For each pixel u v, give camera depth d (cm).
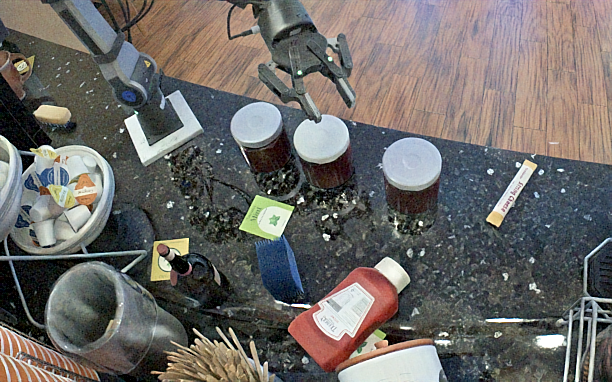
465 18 246.7
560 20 242.8
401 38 234.5
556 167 68.5
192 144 73.9
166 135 73.3
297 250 58.6
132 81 64.1
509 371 43.9
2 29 96.1
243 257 57.3
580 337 38.0
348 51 59.8
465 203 64.4
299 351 46.8
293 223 62.1
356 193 66.4
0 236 39.4
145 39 239.8
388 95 202.2
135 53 67.6
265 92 205.1
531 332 47.8
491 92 201.4
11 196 40.8
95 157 59.9
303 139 63.9
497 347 46.6
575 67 212.2
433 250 58.4
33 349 29.8
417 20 246.5
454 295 52.8
